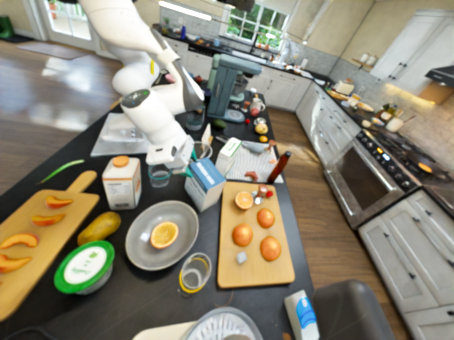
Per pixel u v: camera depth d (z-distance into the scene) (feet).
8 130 5.180
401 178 4.717
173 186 2.326
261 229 2.139
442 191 4.291
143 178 2.293
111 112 3.116
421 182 4.429
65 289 1.155
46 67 8.240
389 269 4.556
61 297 1.330
